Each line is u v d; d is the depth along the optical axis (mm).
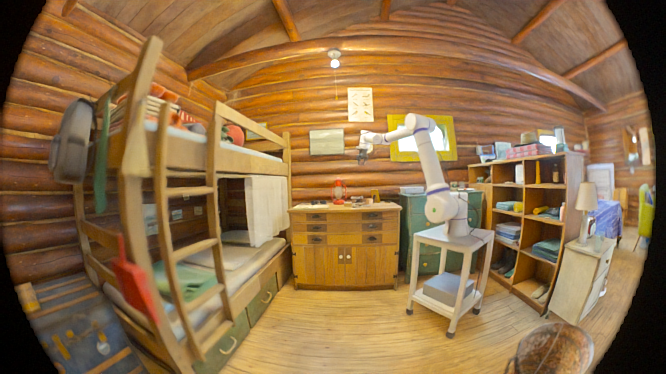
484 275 1093
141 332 504
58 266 341
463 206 1145
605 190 1100
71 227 548
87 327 237
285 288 1935
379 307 1514
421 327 1141
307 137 2529
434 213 1122
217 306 951
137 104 490
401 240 2176
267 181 2549
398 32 2349
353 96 2412
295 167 2502
